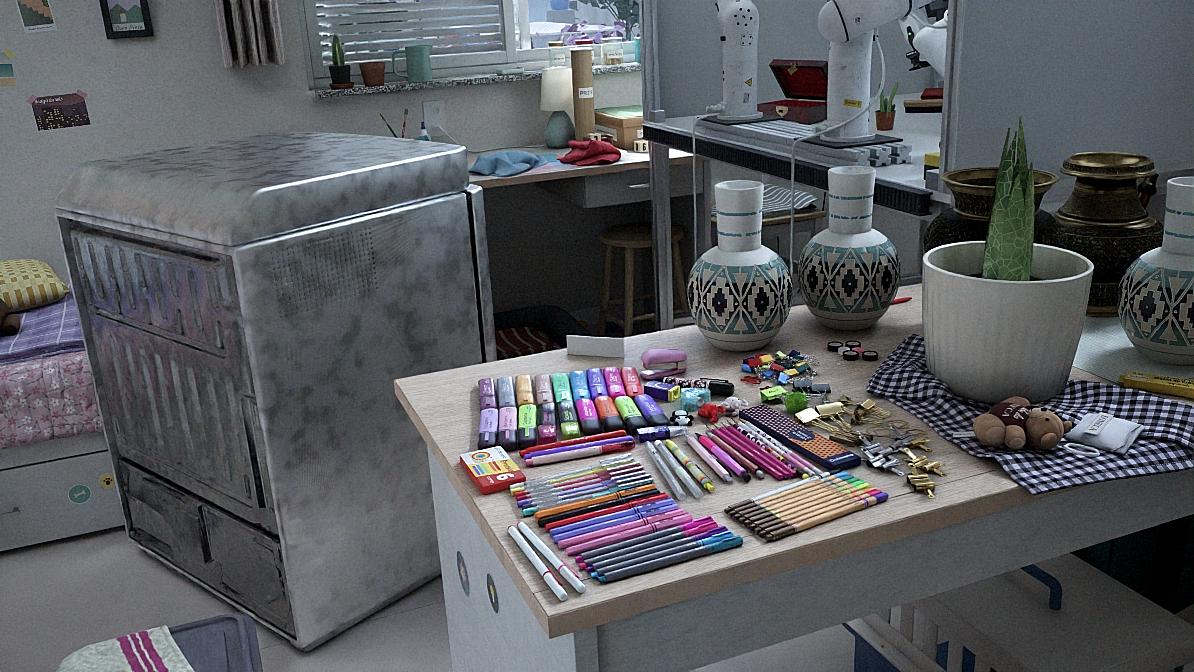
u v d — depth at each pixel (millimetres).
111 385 2386
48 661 2177
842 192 1587
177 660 1664
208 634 1735
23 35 3128
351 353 2073
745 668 2038
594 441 1272
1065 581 1741
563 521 1090
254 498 2075
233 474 2106
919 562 1170
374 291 2090
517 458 1260
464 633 1521
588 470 1201
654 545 1040
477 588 1374
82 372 2568
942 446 1233
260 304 1895
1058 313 1271
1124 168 1581
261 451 2038
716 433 1288
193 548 2312
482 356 2387
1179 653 1585
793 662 2049
